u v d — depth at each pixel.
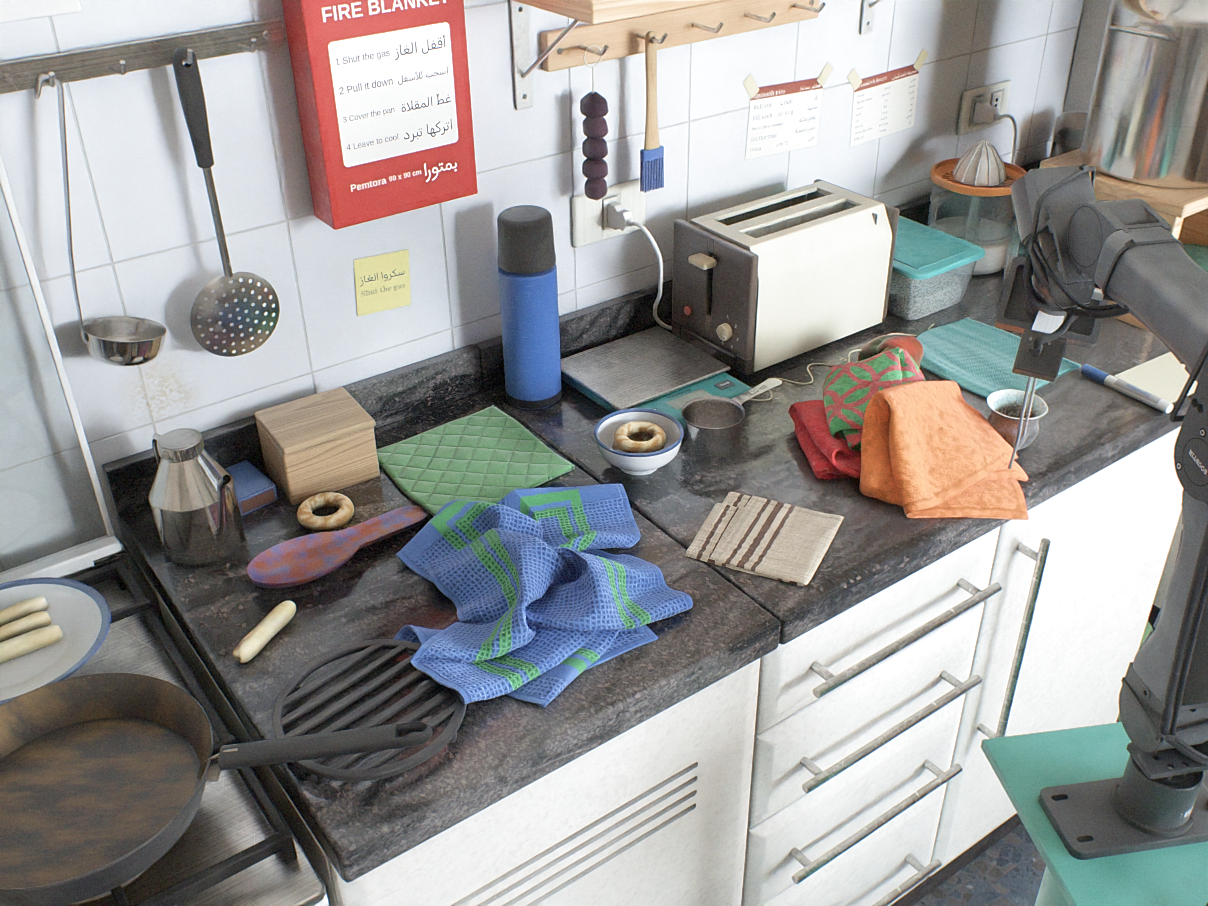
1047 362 1.154
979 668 1.604
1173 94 1.624
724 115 1.700
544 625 1.176
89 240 1.253
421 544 1.315
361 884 1.042
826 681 1.305
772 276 1.582
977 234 1.933
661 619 1.225
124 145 1.232
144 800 1.035
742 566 1.288
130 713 1.119
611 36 1.509
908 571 1.328
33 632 1.194
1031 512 1.487
